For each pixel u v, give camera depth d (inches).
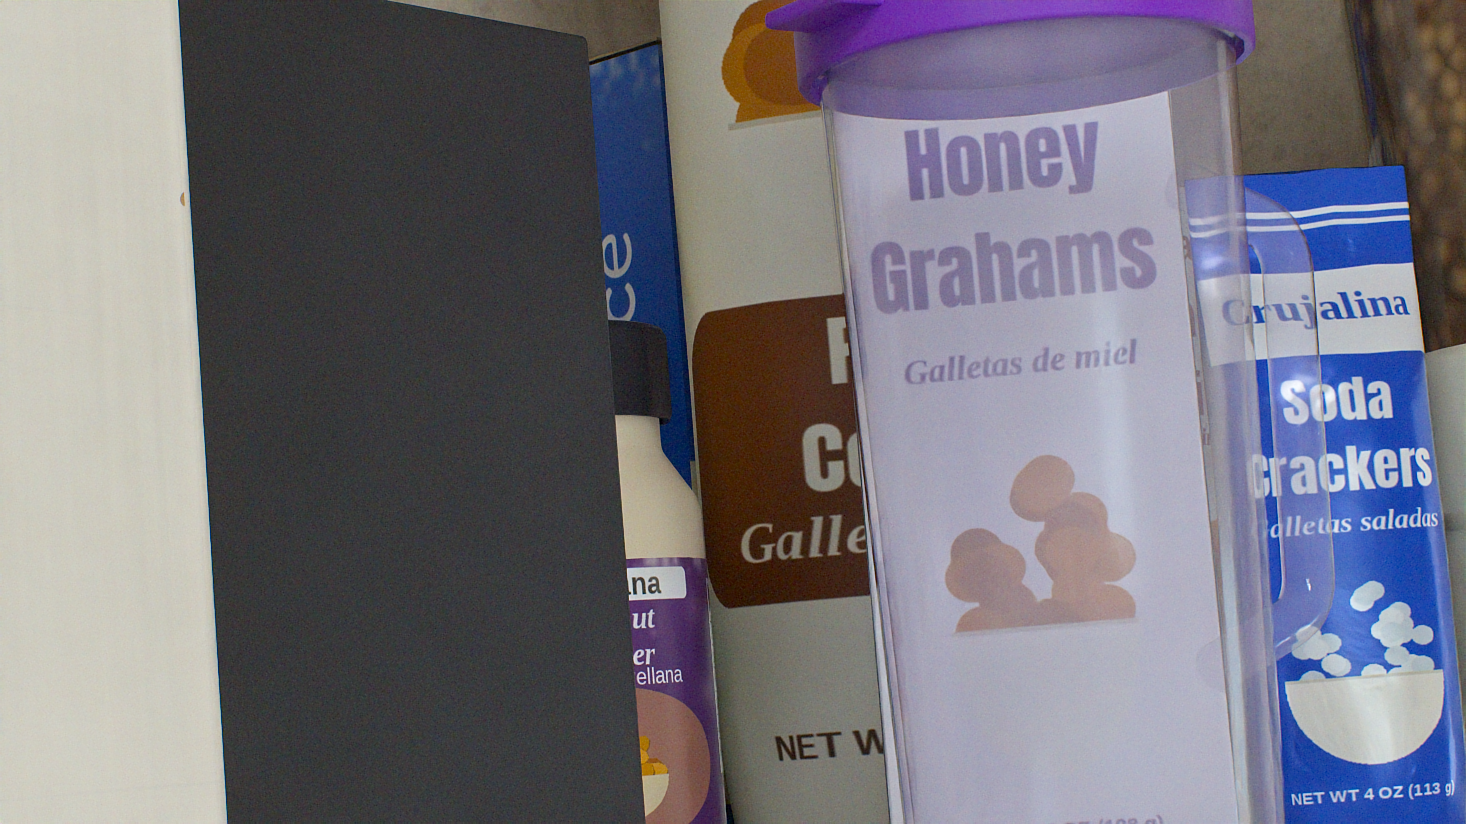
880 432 28.38
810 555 31.83
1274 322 29.50
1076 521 27.99
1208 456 37.22
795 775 31.95
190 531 16.16
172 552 16.06
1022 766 27.86
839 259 32.07
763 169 32.38
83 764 15.51
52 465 15.62
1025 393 28.19
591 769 21.65
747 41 32.60
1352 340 29.37
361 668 20.03
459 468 21.00
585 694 21.71
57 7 16.02
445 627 20.69
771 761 32.10
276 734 19.38
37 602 15.45
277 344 19.83
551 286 22.00
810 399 31.97
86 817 15.48
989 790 27.89
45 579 15.50
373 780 19.98
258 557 19.45
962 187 28.47
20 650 15.35
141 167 16.25
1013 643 27.98
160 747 15.85
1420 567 29.10
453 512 20.90
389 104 20.93
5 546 15.37
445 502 20.85
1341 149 41.32
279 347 19.84
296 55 20.30
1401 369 29.33
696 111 32.89
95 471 15.80
